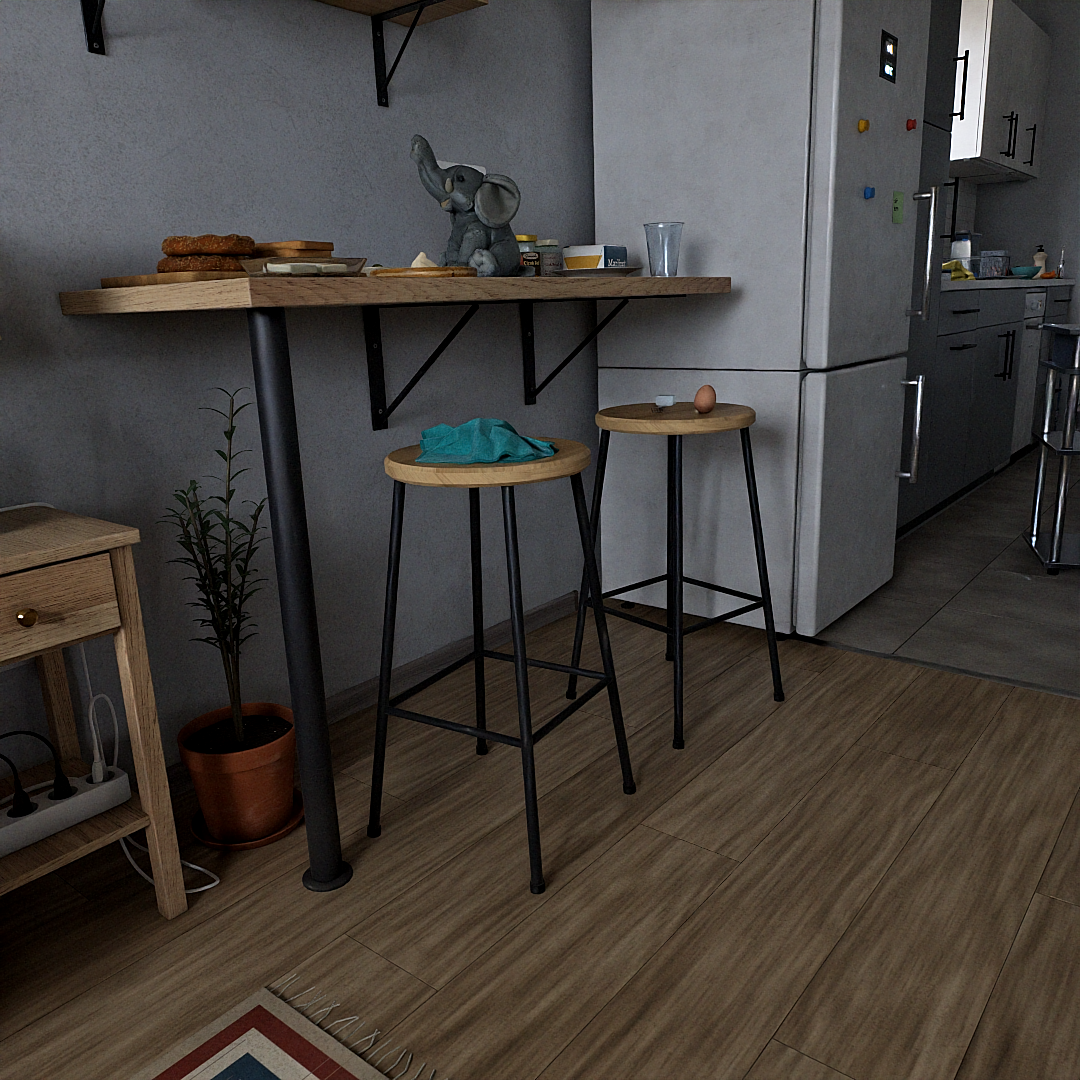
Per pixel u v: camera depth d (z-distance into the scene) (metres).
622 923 1.321
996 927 1.285
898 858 1.449
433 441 1.461
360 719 2.009
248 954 1.285
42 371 1.441
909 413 2.974
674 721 1.820
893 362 2.466
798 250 2.083
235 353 1.701
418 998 1.192
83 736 1.572
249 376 1.731
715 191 2.177
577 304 2.493
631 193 2.319
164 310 1.260
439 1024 1.148
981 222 5.300
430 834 1.561
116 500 1.562
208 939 1.319
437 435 1.487
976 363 3.538
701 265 2.242
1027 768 1.704
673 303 2.313
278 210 1.732
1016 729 1.856
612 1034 1.122
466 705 2.060
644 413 1.852
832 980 1.197
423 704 2.073
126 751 1.638
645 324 2.378
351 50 1.811
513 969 1.238
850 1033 1.111
